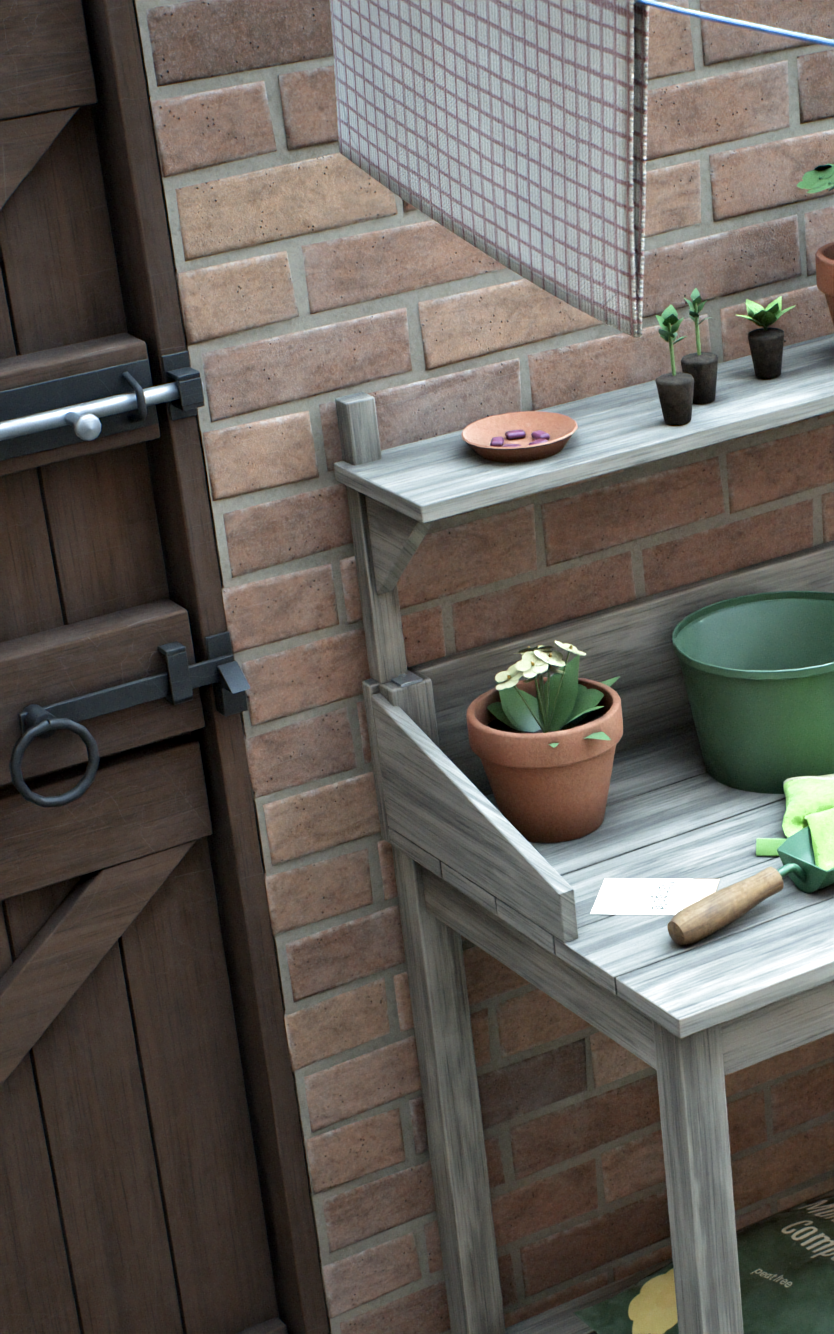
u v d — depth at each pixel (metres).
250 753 2.954
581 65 2.183
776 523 3.218
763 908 2.810
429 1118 3.187
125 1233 3.116
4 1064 2.948
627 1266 3.443
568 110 2.216
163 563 2.892
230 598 2.886
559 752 2.899
